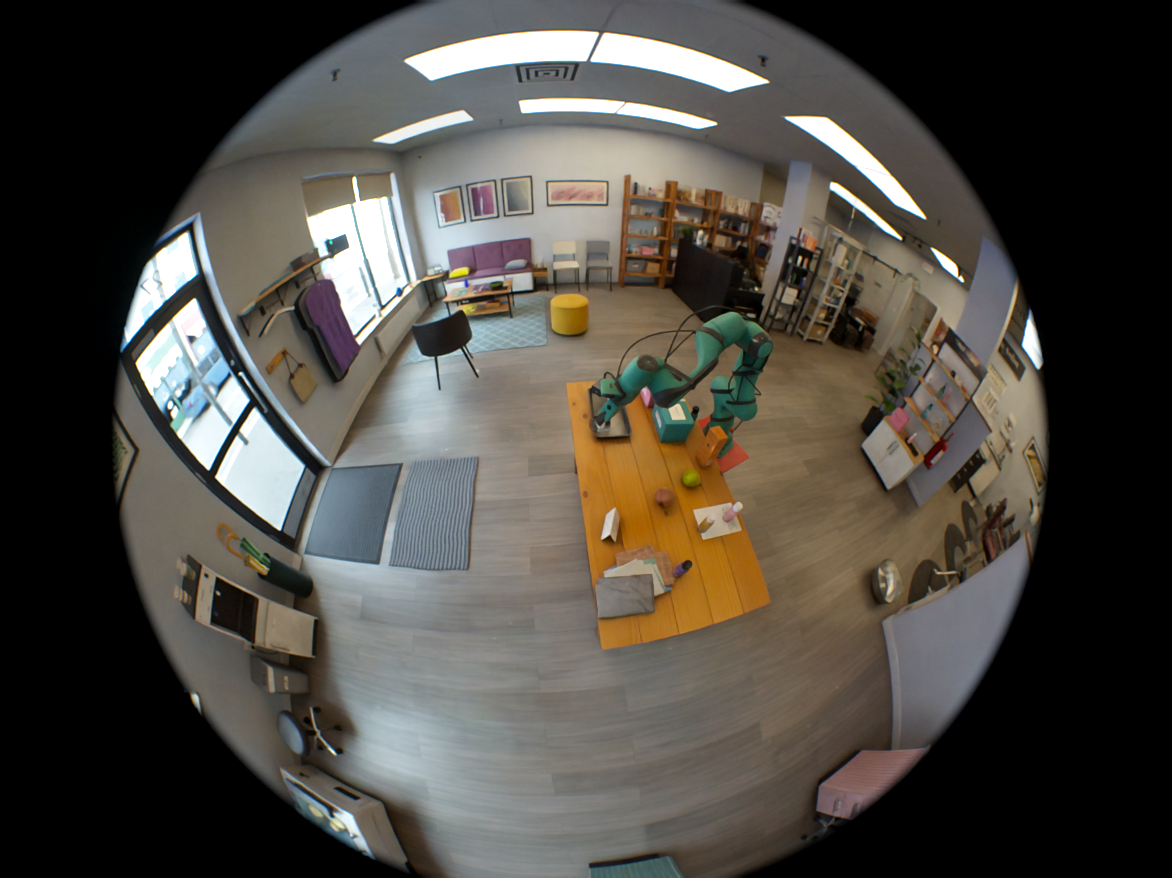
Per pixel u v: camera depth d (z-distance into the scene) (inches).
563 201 137.73
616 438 48.25
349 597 51.12
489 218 139.32
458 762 28.28
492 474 79.07
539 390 103.35
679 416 44.93
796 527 65.55
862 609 44.37
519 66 27.64
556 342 126.42
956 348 30.43
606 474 43.57
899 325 128.61
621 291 173.90
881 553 54.05
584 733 36.38
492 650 48.42
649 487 41.97
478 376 109.22
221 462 31.33
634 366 31.80
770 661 42.74
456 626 51.24
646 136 102.51
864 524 62.41
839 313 138.40
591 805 22.59
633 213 138.20
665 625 28.75
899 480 62.14
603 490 41.70
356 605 50.15
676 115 65.56
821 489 73.29
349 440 87.23
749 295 117.28
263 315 41.07
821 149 41.38
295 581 43.81
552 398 100.37
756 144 73.53
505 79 35.00
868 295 152.20
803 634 45.22
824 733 23.14
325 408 77.08
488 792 23.45
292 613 35.35
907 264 91.73
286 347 54.29
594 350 121.70
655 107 60.29
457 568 60.20
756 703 36.25
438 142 89.49
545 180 125.28
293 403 60.00
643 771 28.83
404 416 95.21
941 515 54.84
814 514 67.61
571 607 55.82
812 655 40.67
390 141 61.36
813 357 132.18
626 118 81.54
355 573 55.90
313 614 44.85
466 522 68.54
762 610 51.80
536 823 17.81
